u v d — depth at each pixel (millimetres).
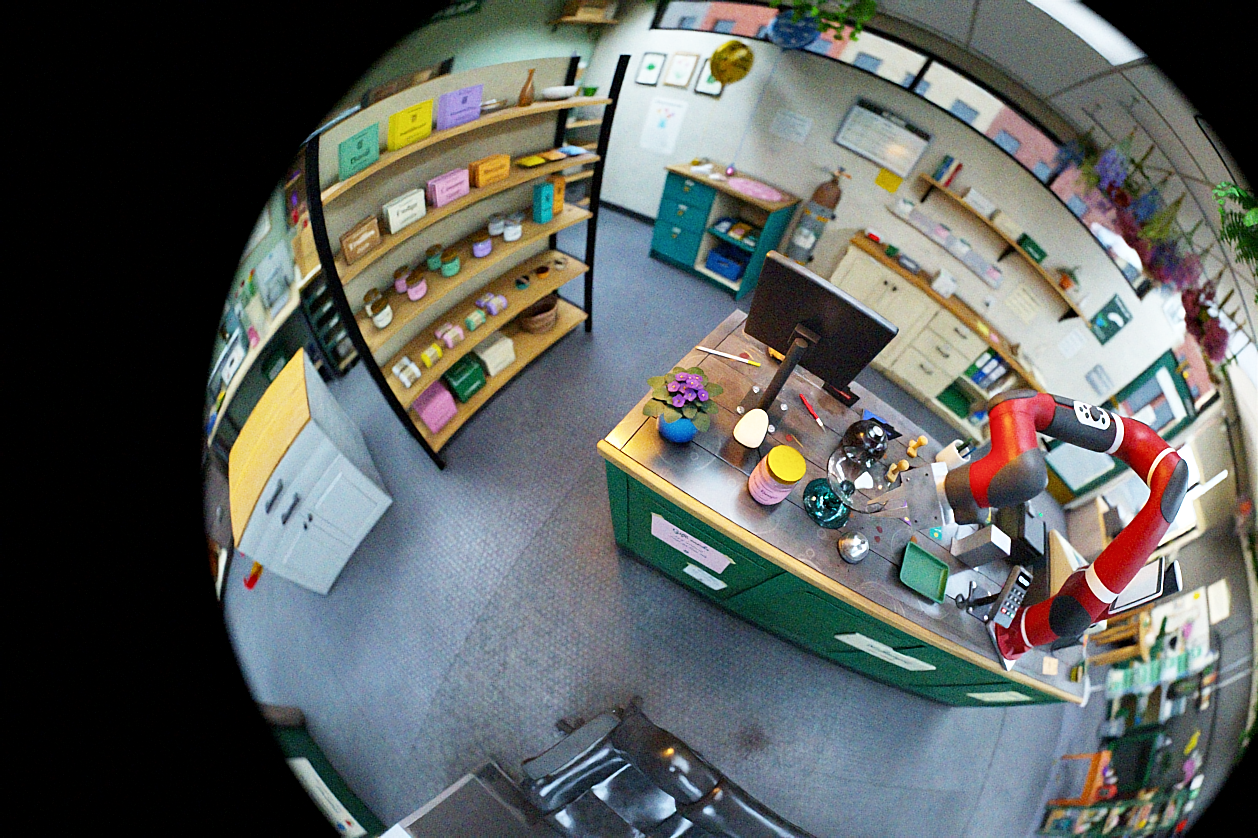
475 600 1115
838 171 1866
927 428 2747
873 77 1244
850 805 1178
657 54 1347
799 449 931
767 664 1470
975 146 1371
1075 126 767
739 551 888
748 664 1443
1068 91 463
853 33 654
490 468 1406
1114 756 1526
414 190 457
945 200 1804
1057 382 2342
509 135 738
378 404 1204
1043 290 1895
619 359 1987
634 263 2496
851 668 1505
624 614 1366
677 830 616
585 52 1227
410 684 762
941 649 873
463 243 938
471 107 375
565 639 1215
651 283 2431
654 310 2292
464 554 1179
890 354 2634
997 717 1670
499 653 1059
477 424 1465
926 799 1262
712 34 1160
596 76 1548
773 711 1362
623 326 2124
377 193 365
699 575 1233
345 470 713
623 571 1455
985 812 1238
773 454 727
